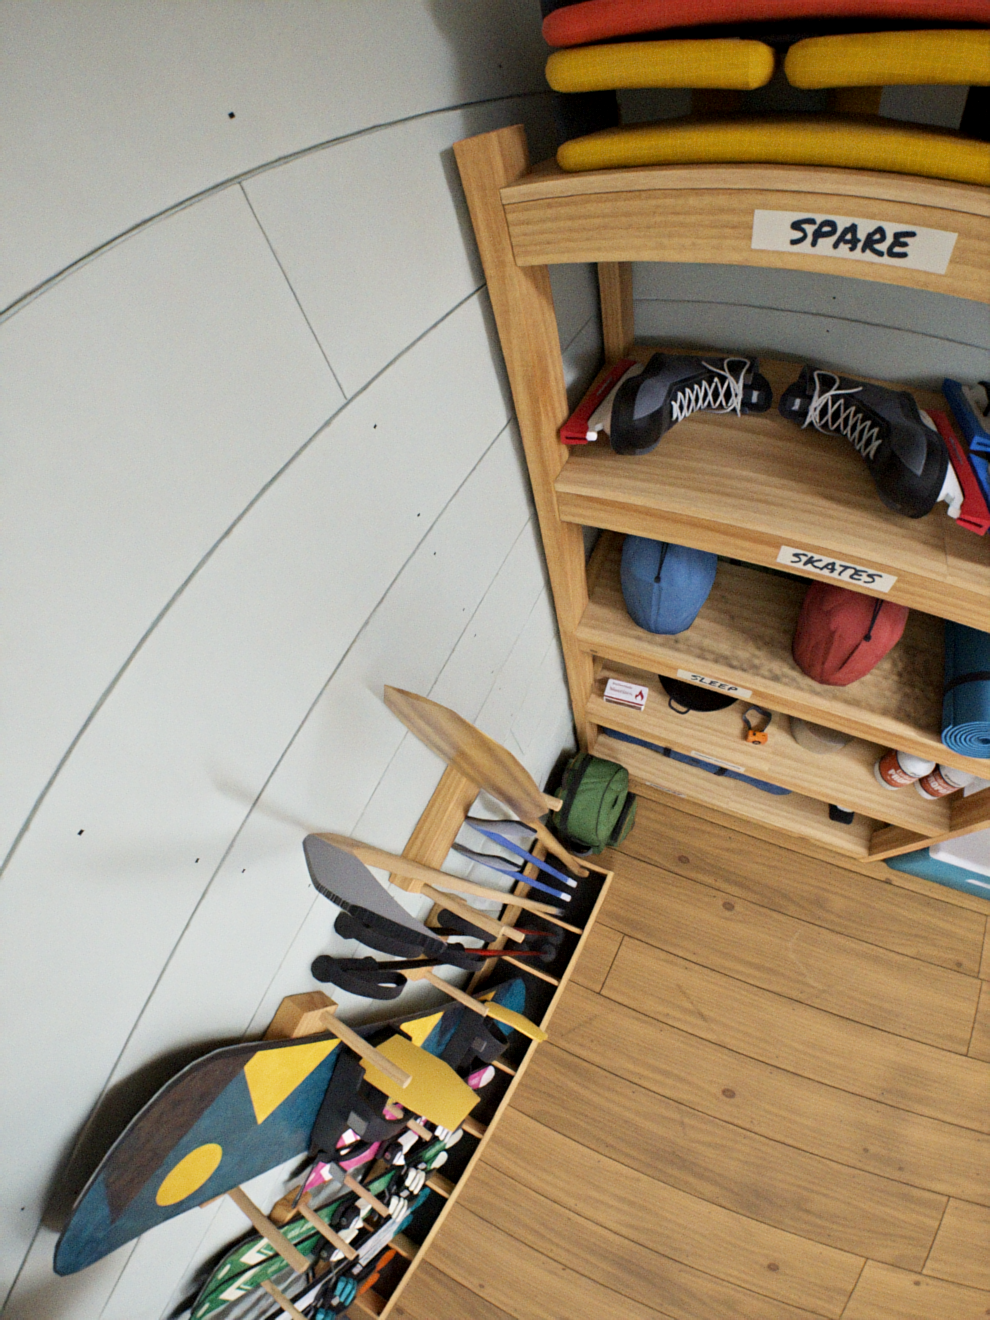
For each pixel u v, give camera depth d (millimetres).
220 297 231
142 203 168
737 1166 995
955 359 535
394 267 339
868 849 1299
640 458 638
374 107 248
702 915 1437
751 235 282
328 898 197
